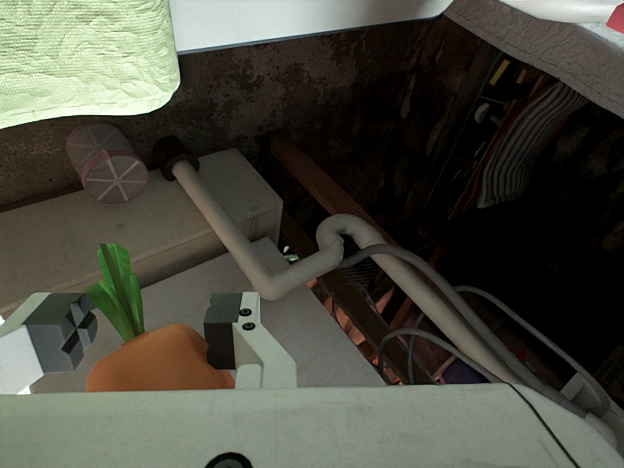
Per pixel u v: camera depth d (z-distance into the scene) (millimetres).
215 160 1307
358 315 1452
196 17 289
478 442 68
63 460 62
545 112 1512
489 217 2457
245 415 71
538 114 1522
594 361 1897
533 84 1905
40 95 244
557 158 2365
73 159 1091
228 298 117
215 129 1312
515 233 2802
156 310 1021
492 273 2191
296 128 1543
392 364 1350
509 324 2015
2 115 241
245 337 101
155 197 1155
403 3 402
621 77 666
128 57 245
